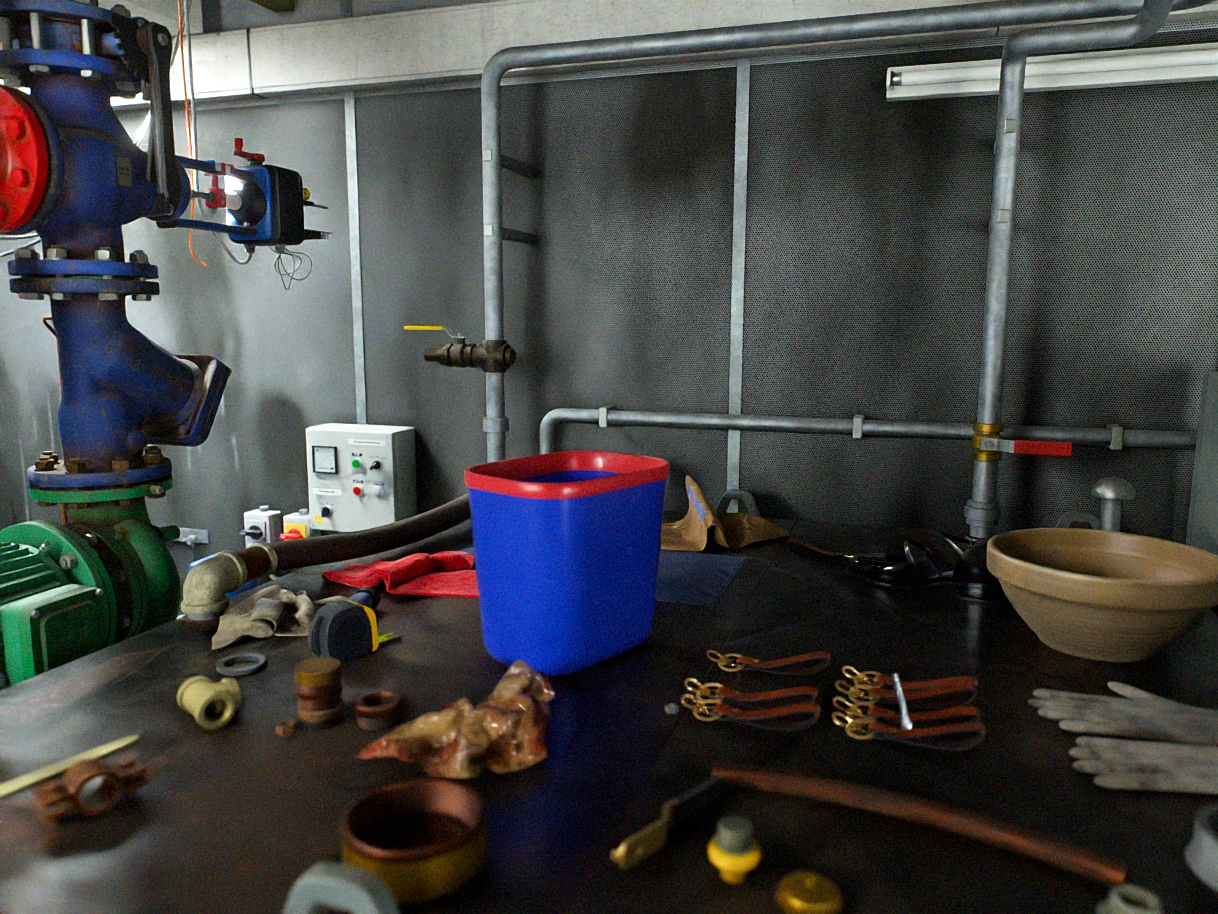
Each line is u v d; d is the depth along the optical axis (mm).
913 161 1903
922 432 1914
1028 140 1831
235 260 1799
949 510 1982
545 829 770
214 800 815
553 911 665
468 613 1335
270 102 2359
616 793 831
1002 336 1696
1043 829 776
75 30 1296
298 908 605
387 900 596
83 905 669
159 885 693
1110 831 773
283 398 2479
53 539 1317
